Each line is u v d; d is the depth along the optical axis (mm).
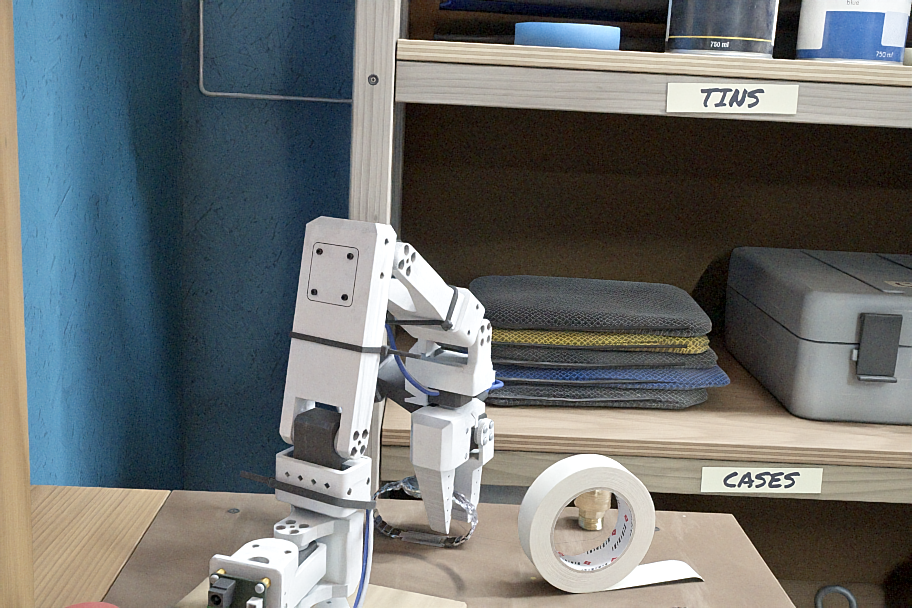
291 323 1542
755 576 788
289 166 1492
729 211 1438
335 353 625
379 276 621
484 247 1445
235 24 1449
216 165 1491
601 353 1115
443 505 781
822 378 1094
